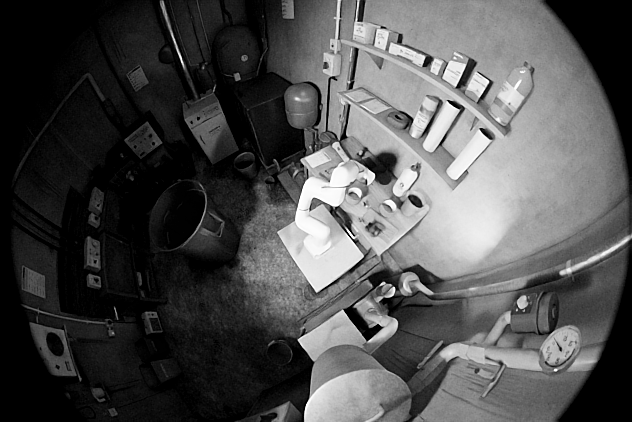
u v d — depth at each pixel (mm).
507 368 205
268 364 1338
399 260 1694
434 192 930
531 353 129
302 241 1086
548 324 138
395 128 753
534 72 165
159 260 1694
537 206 391
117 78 756
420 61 454
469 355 312
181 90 1568
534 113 257
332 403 307
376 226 941
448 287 1037
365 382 336
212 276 1673
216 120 1807
